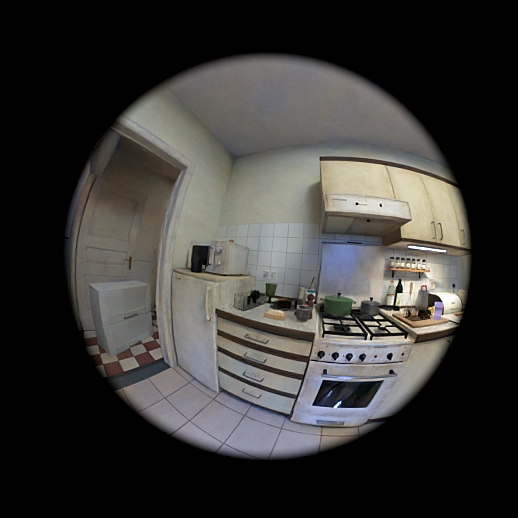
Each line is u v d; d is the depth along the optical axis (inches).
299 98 26.28
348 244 38.93
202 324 30.57
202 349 30.08
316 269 44.25
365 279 35.87
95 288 22.43
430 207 19.74
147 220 70.51
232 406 23.97
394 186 25.34
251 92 25.03
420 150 23.42
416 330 14.20
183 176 39.48
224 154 57.03
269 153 57.12
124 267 47.92
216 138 48.58
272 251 50.83
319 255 44.38
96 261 31.77
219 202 60.66
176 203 38.46
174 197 39.33
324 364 19.49
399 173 24.34
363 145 39.59
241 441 11.62
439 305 13.88
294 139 48.60
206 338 29.74
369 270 35.65
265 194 54.81
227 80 18.72
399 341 14.56
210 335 29.29
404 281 31.31
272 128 43.37
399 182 24.54
